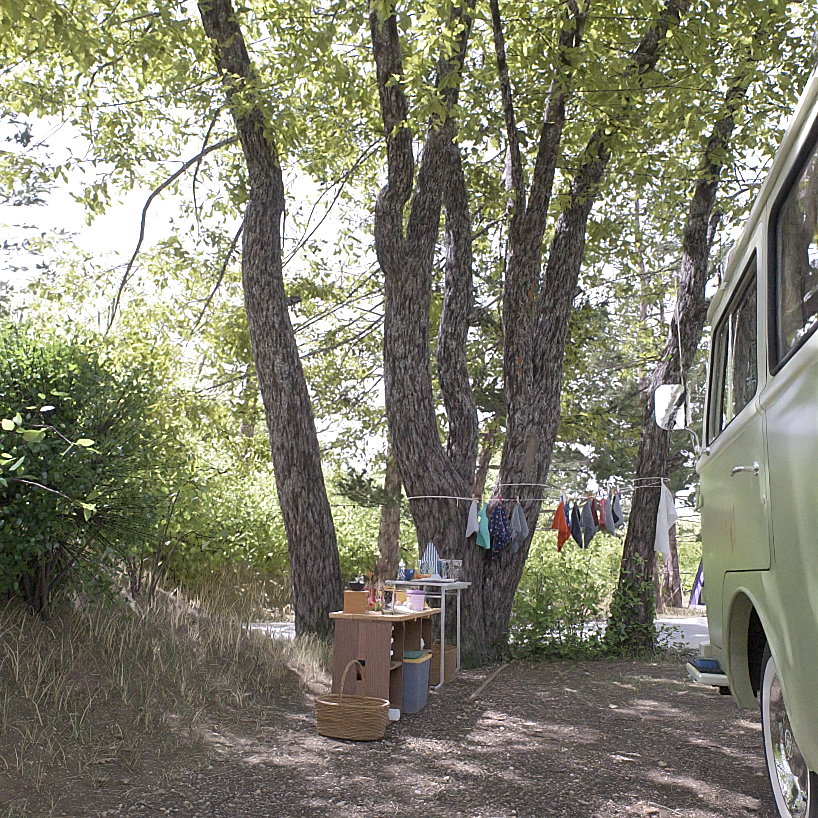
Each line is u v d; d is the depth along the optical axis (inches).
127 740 102.36
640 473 293.24
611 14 273.27
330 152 300.67
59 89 289.03
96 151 246.47
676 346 306.46
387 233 248.31
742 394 112.18
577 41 255.06
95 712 106.17
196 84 286.08
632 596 268.34
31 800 81.73
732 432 83.83
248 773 101.65
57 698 103.31
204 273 358.62
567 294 278.78
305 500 236.75
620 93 264.45
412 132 267.64
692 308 310.62
